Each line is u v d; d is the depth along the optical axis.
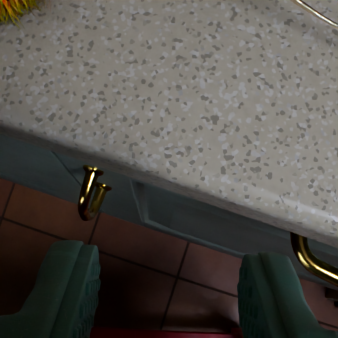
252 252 0.798
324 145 0.223
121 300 1.084
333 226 0.223
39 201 1.068
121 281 1.086
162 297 1.099
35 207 1.065
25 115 0.203
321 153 0.222
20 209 1.060
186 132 0.213
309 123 0.222
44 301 0.092
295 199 0.219
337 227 0.223
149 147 0.210
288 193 0.219
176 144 0.212
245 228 0.561
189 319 1.105
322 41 0.226
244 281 0.124
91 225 1.083
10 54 0.203
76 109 0.206
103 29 0.210
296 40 0.224
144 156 0.211
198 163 0.213
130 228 1.097
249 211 0.230
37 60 0.204
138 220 0.859
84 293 0.102
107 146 0.209
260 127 0.218
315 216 0.221
